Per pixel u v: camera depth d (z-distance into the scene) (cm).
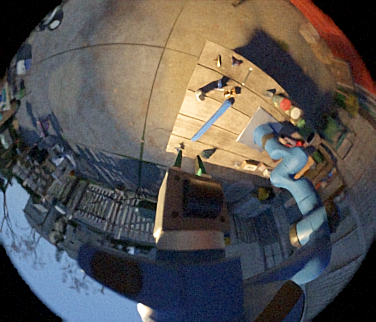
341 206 69.9
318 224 15.6
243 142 74.2
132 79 105.5
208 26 63.5
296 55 61.6
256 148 77.6
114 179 236.0
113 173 221.1
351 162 63.7
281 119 60.7
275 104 50.1
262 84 47.2
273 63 82.7
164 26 63.2
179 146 73.7
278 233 215.3
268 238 238.7
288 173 40.5
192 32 70.2
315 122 126.6
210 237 7.3
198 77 48.3
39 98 72.7
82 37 43.1
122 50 77.3
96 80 96.3
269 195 257.6
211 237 7.4
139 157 190.5
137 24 56.0
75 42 43.3
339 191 84.9
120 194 253.6
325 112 100.9
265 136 58.0
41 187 142.8
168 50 85.5
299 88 95.4
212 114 62.5
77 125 136.6
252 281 11.5
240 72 44.6
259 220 300.9
